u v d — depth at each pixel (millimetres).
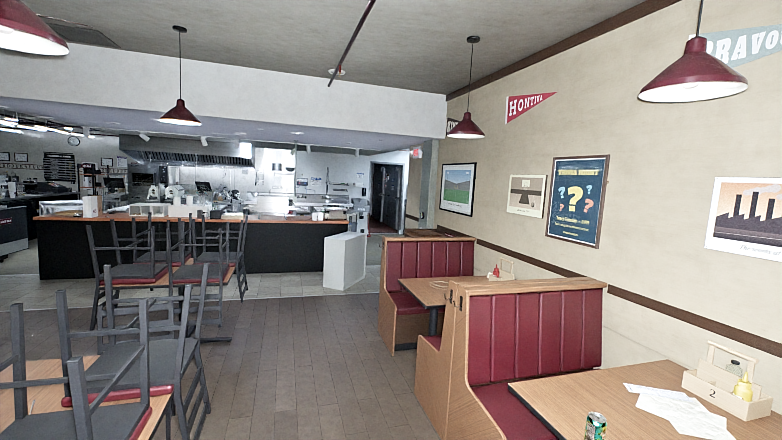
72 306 4040
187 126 5111
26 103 3774
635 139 2218
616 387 1686
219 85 3959
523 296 2186
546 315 2240
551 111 2925
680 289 1951
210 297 2867
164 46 3466
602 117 2453
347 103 4413
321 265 6031
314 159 9497
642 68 2184
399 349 3429
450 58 3357
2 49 3366
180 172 8569
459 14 2462
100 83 3628
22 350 1173
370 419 2436
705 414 1513
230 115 4030
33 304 4035
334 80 4331
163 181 7666
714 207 1789
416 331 3399
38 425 1155
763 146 1624
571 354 2302
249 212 8588
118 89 3681
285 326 3826
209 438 2185
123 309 2155
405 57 3399
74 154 11505
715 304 1792
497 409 1893
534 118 3123
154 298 1715
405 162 10295
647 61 2154
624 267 2273
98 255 5029
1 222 5407
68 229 4884
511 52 3118
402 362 3213
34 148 11174
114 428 1161
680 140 1966
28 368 1578
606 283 2375
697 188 1880
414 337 3401
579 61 2655
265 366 3023
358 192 9979
